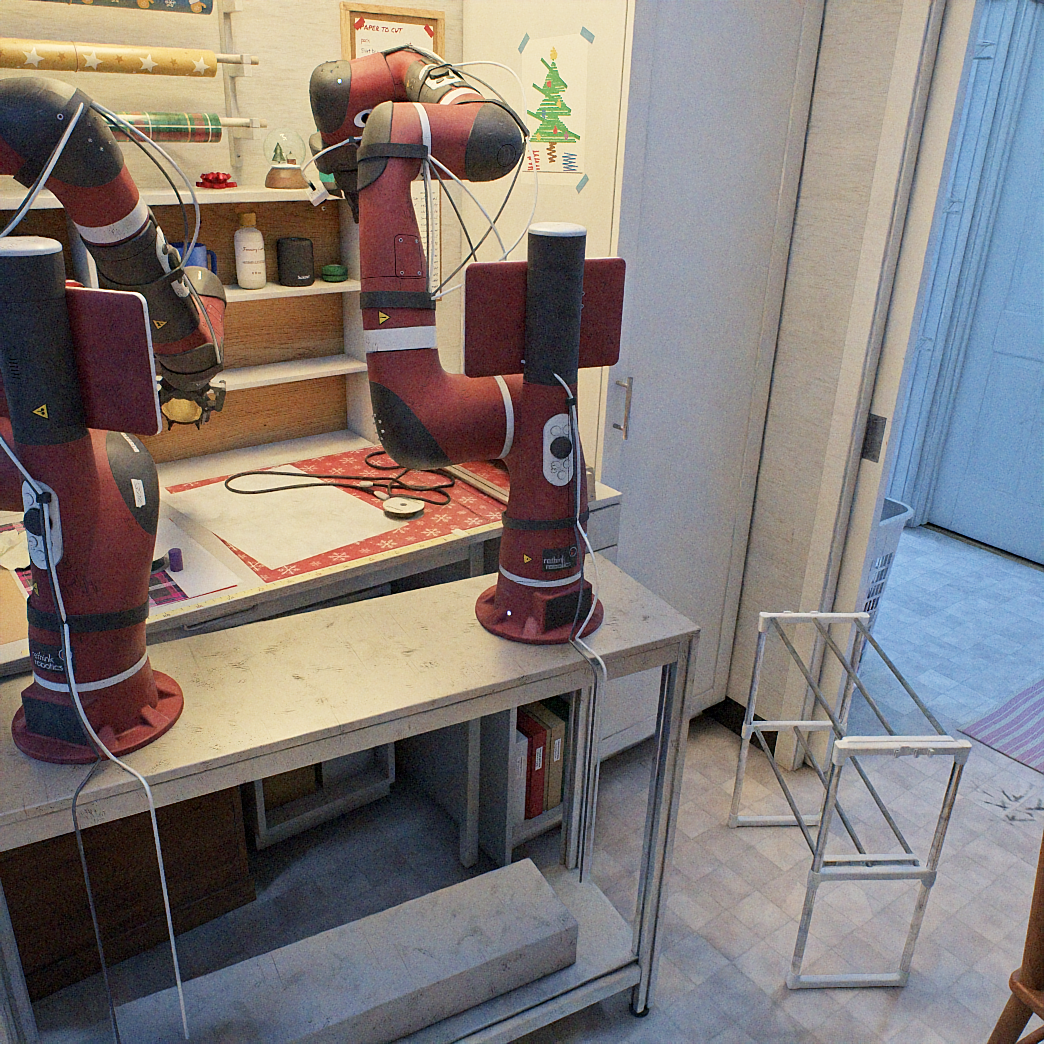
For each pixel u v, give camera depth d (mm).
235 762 1215
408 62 1624
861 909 2149
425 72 1538
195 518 1798
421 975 1650
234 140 1904
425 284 1365
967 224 3647
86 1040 1640
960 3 1855
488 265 1318
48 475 1087
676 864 2259
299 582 1578
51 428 1071
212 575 1588
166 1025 1546
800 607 2435
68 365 1065
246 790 2207
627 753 2640
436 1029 1669
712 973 1977
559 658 1434
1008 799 2514
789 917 2121
